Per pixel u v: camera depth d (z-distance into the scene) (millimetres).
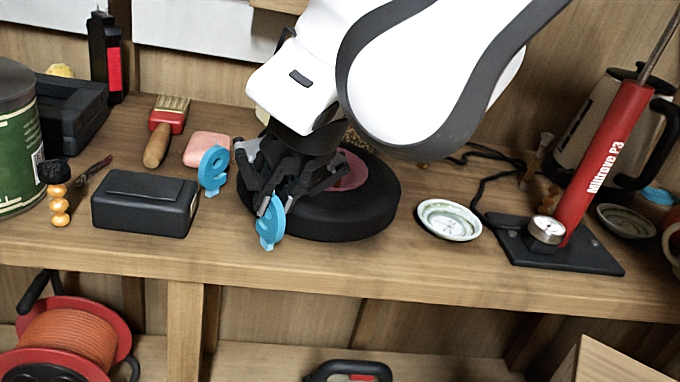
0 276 1168
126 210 540
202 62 920
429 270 612
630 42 961
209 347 1228
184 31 849
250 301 1276
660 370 1019
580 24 934
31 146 533
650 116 809
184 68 924
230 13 838
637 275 698
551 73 985
